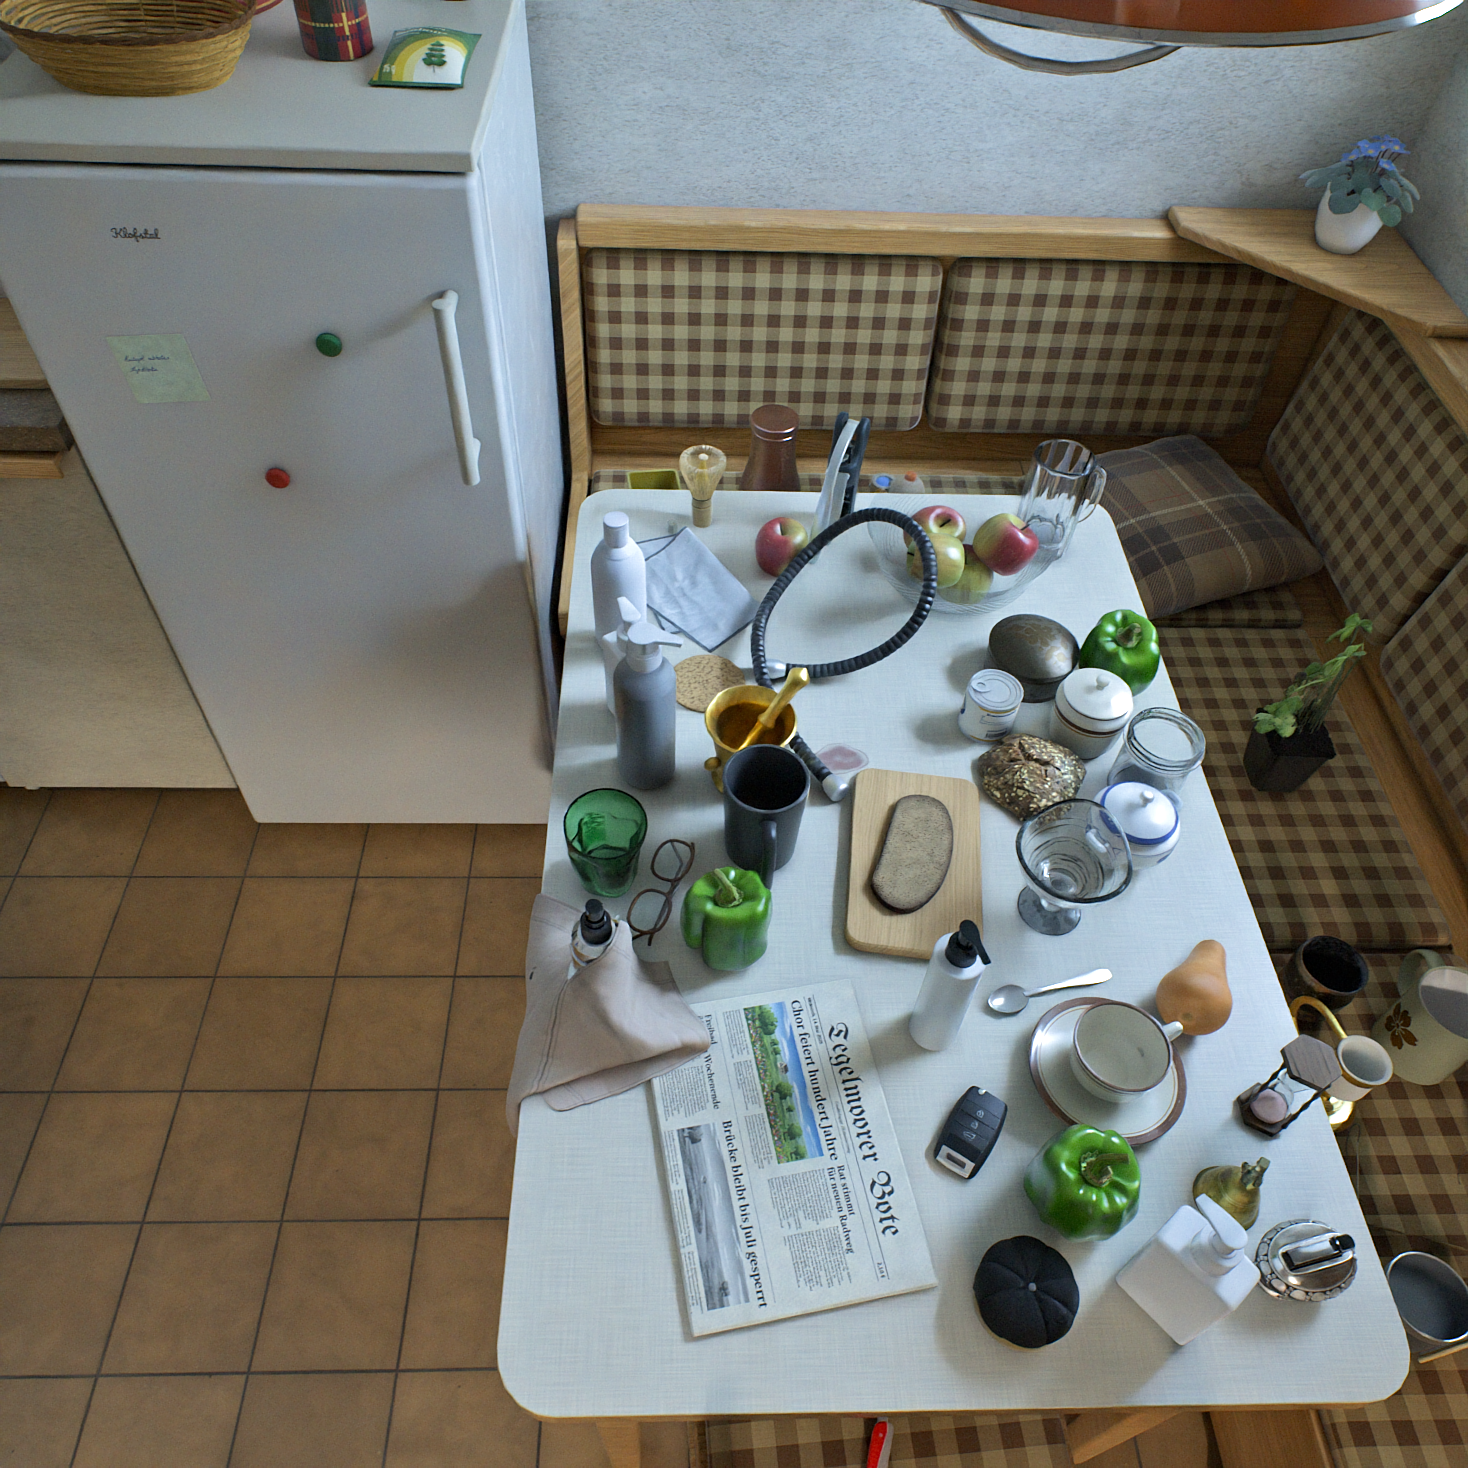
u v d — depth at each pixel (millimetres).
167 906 2033
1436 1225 1306
